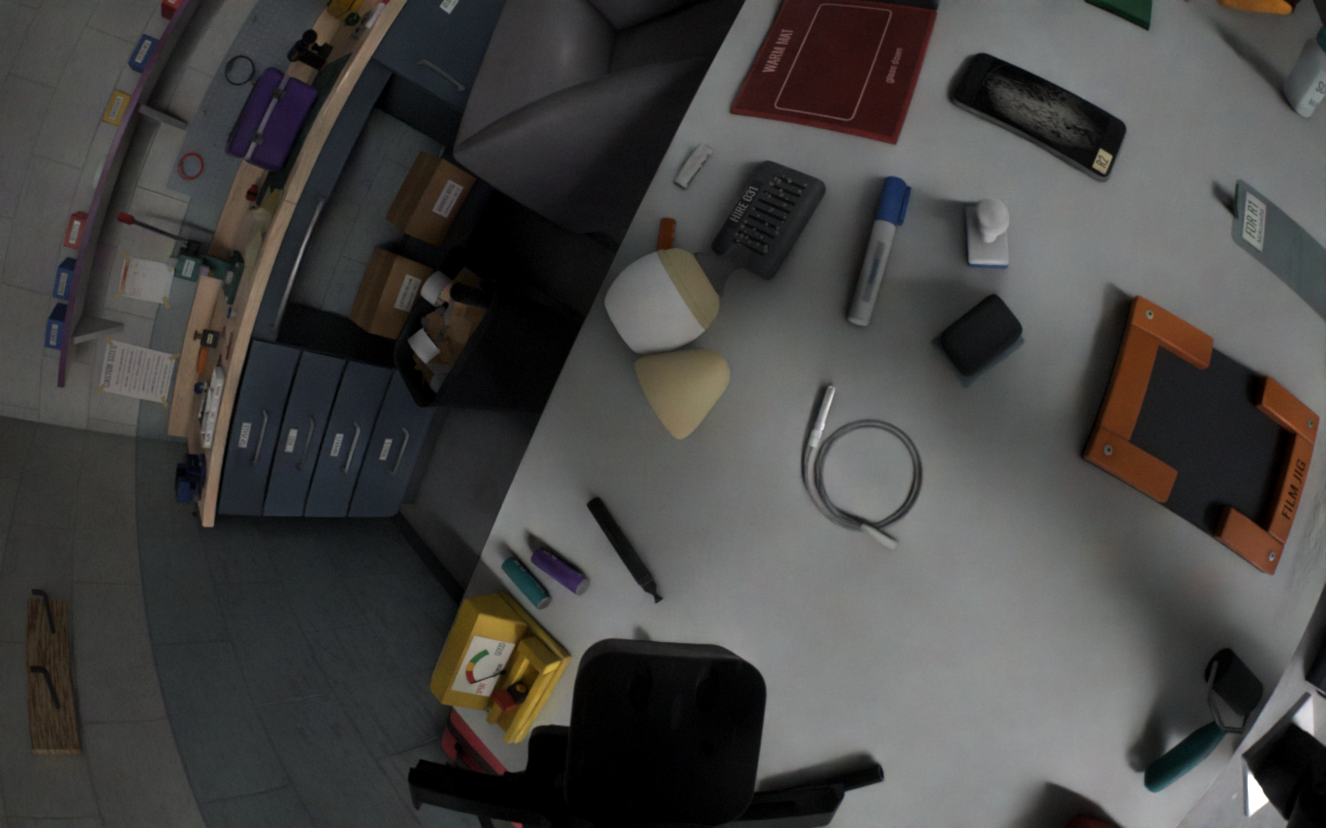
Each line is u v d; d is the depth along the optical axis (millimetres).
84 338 956
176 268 1044
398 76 1142
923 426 307
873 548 313
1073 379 247
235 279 1182
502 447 1690
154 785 451
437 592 1620
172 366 1386
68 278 837
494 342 1164
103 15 648
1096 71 229
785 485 358
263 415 1227
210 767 581
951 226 309
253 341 1148
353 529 1707
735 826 135
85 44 652
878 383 330
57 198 815
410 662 1234
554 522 476
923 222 322
